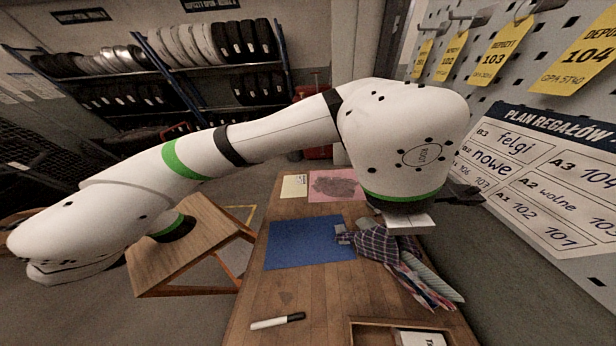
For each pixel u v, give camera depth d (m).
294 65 2.681
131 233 0.219
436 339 0.301
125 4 2.085
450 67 0.326
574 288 0.214
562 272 0.224
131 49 2.146
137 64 2.251
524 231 0.245
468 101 0.320
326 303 0.425
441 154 0.118
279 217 0.682
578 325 0.214
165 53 2.091
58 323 1.017
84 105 2.626
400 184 0.150
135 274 0.514
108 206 0.205
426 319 0.386
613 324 0.187
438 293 0.391
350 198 0.748
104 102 2.596
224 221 0.673
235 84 2.430
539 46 0.213
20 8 2.099
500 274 0.308
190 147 0.254
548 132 0.210
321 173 0.938
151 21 2.219
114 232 0.200
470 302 0.382
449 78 0.360
